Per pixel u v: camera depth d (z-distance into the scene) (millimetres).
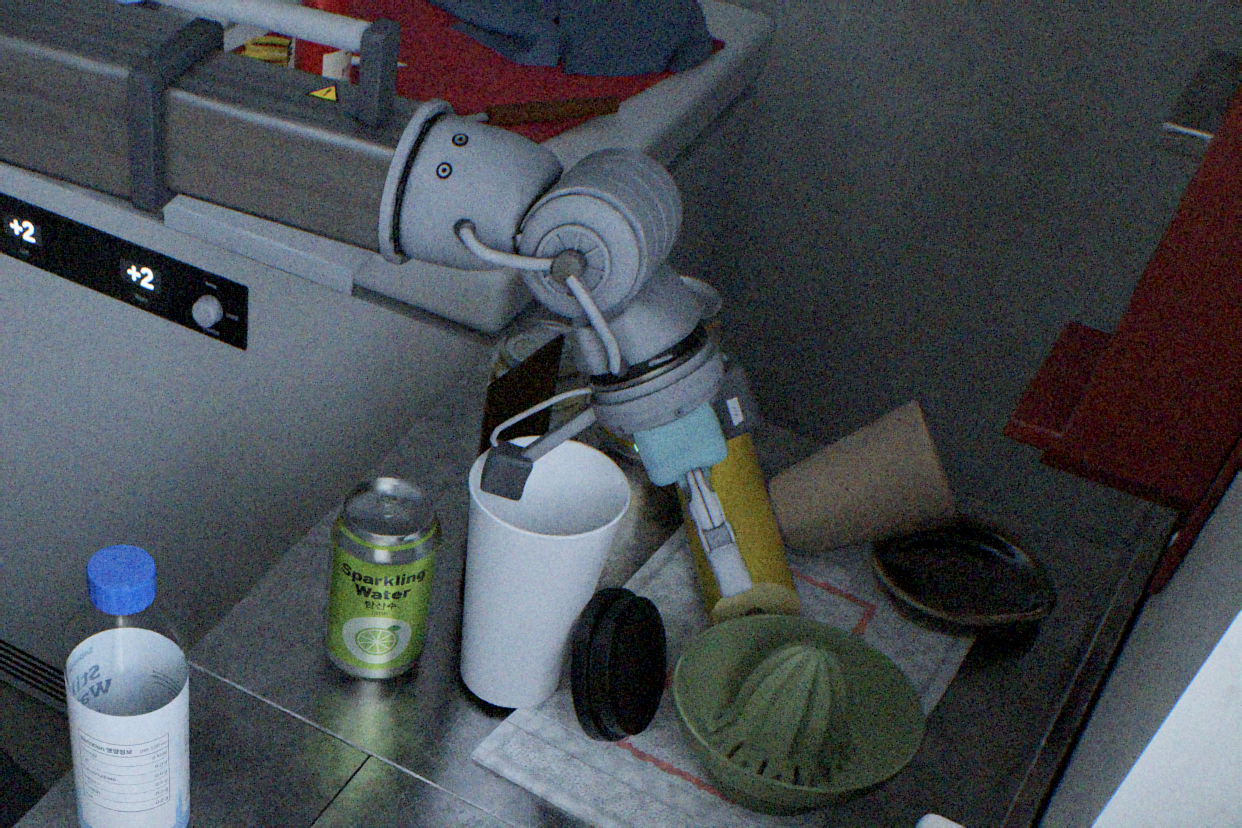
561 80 1510
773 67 1766
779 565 988
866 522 1016
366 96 806
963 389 1873
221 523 1726
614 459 1148
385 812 937
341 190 829
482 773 956
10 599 2074
